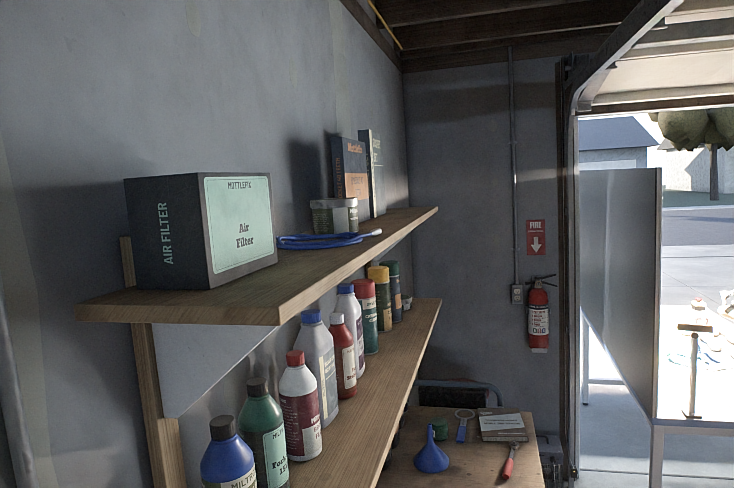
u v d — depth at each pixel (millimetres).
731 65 1934
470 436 1690
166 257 523
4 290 440
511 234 2633
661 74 2030
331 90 1423
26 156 466
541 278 2554
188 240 512
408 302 1675
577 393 2690
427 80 2632
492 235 2660
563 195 2532
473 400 1952
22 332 456
